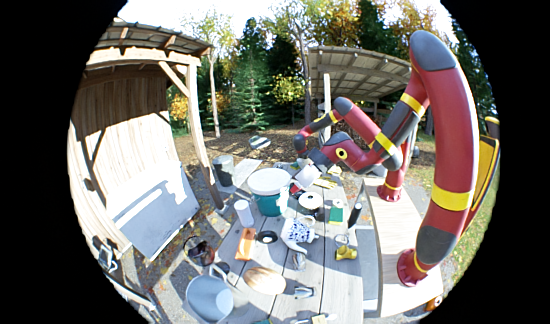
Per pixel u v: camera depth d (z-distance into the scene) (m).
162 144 1.375
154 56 0.411
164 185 0.961
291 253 0.381
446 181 0.069
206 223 1.287
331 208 0.565
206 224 1.273
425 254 0.065
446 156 0.073
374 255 0.591
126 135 0.695
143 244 0.440
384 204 0.560
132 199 0.505
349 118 0.554
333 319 0.095
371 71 1.524
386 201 0.578
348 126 3.526
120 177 0.579
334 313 0.119
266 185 0.533
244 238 0.379
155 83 1.017
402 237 0.313
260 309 0.156
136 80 0.650
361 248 0.701
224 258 0.339
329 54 1.511
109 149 0.410
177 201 1.119
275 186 0.523
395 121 0.251
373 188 0.728
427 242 0.074
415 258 0.145
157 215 0.777
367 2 2.330
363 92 3.227
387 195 0.594
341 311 0.119
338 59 1.622
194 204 1.402
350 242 0.383
